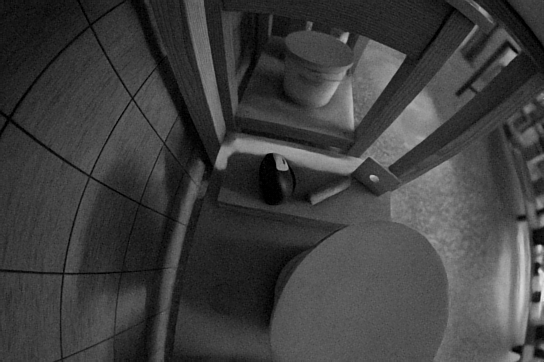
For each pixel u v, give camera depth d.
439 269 0.219
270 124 0.615
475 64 1.776
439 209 0.783
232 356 0.351
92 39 0.126
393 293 0.203
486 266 0.706
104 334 0.210
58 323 0.116
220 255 0.434
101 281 0.230
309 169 0.453
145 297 0.378
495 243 0.767
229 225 0.461
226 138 0.542
